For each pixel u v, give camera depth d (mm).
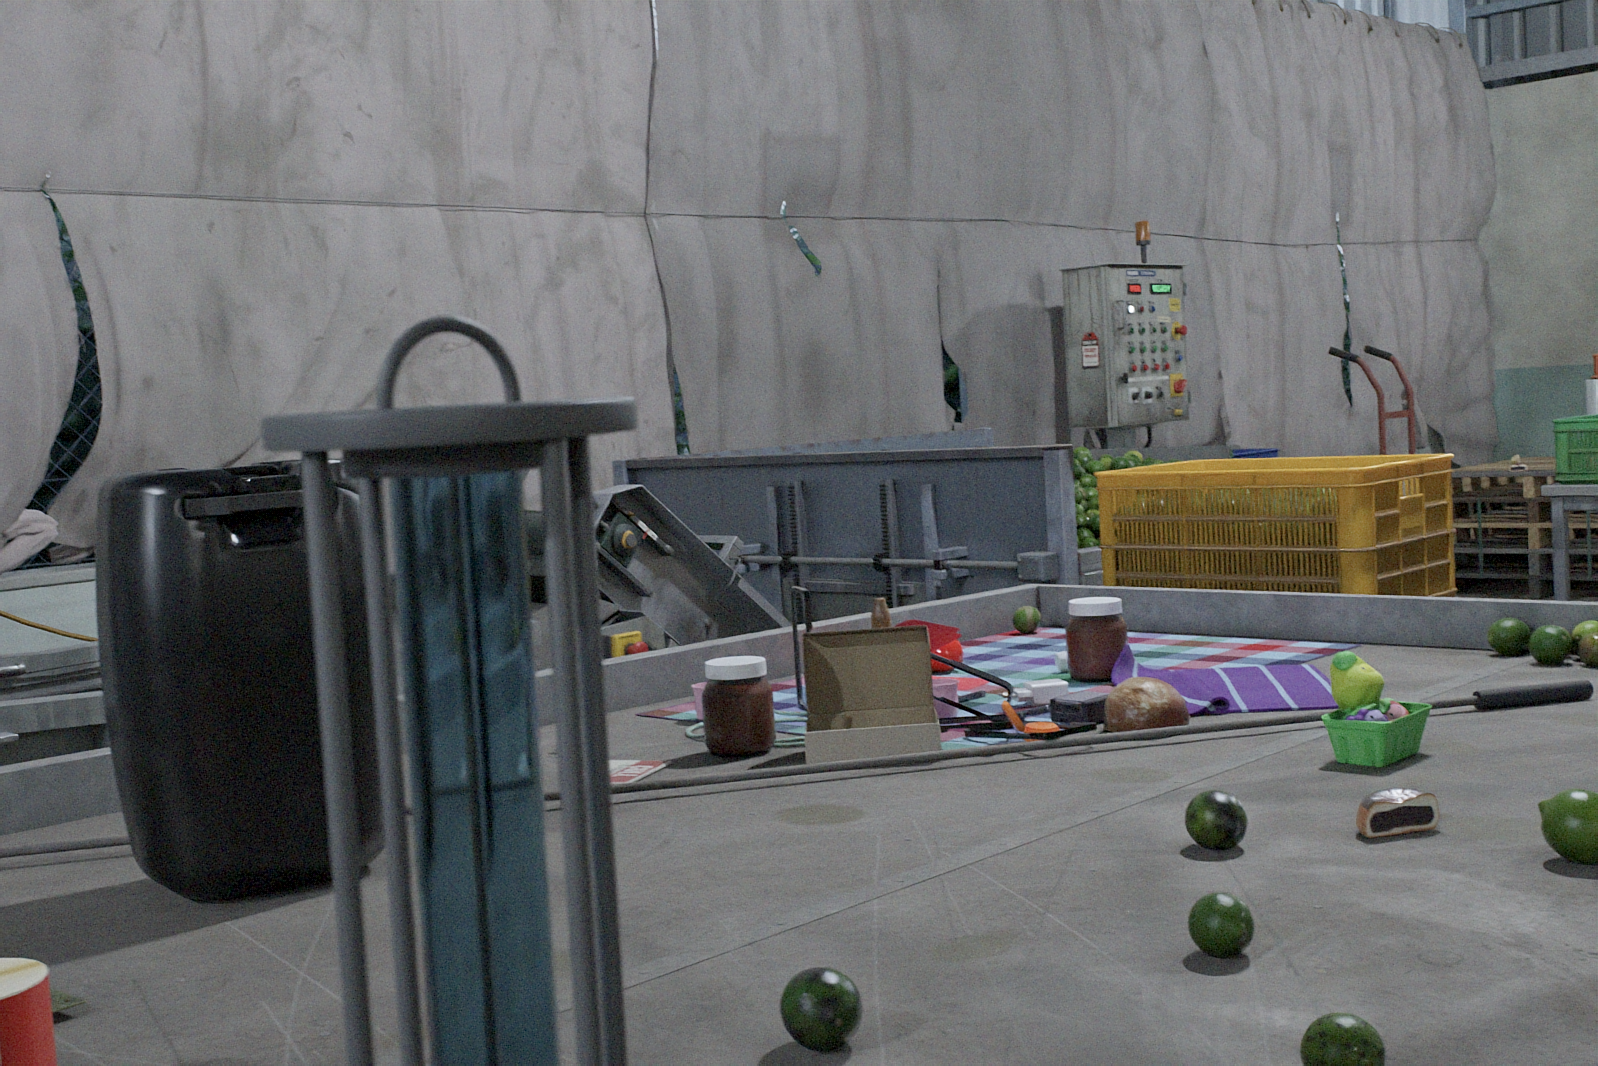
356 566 1639
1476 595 8555
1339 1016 1041
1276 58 8501
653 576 3841
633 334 5660
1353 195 9009
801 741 2211
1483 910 1367
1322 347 8733
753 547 4843
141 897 1657
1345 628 2730
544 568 3834
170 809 1573
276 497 1591
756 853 1677
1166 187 7740
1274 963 1275
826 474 4694
